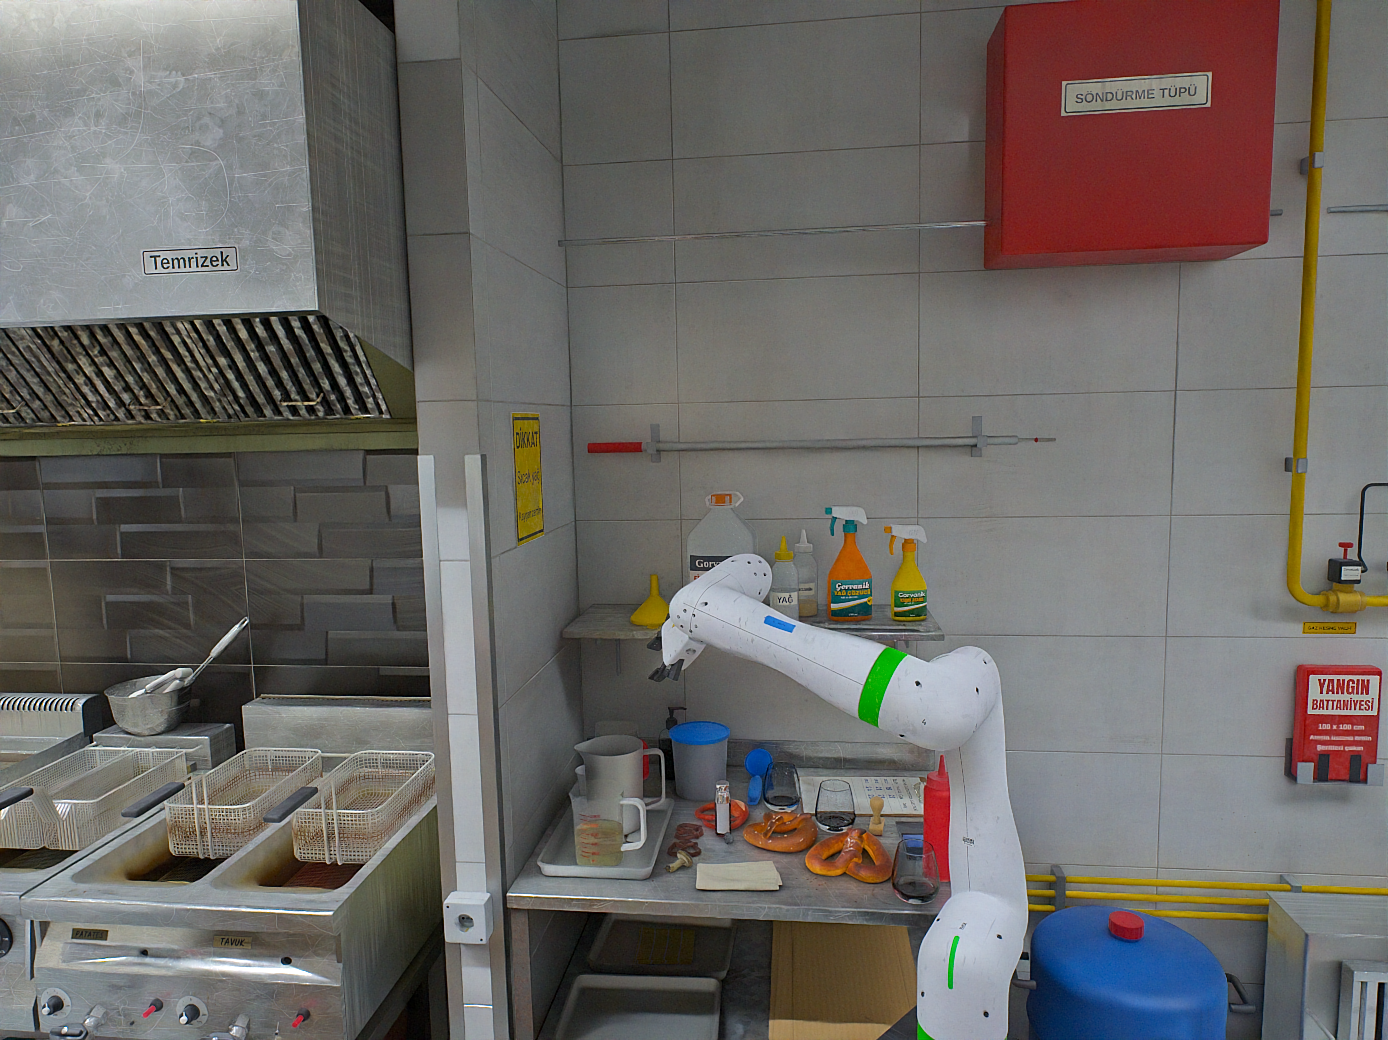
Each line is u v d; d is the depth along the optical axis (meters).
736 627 1.492
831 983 2.027
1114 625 2.221
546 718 2.082
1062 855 2.302
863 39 2.138
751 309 2.242
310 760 2.179
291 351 2.094
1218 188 1.899
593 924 2.312
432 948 1.990
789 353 2.243
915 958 2.136
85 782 2.085
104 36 1.332
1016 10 1.907
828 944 2.178
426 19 1.587
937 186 2.155
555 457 2.176
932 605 2.270
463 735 1.734
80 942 1.703
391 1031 2.209
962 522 2.238
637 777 1.973
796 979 2.045
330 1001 1.633
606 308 2.285
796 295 2.224
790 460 2.272
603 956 2.165
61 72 1.346
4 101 1.363
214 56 1.315
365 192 1.488
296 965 1.644
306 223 1.327
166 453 2.483
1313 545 2.144
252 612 2.505
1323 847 2.221
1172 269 2.112
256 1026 1.658
